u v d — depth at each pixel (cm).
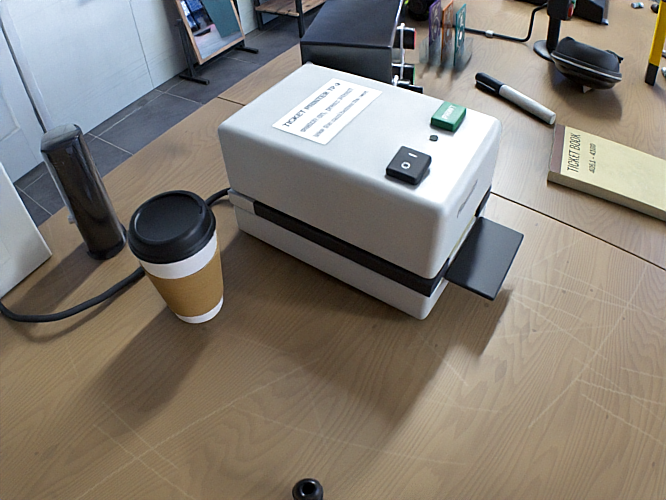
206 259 35.2
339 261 39.0
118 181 57.2
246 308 41.0
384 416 31.7
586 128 51.2
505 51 68.2
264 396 34.6
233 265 44.8
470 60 66.9
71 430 34.2
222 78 277.3
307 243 40.6
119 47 252.1
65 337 41.3
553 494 23.8
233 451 31.7
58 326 42.3
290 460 30.5
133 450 32.6
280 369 36.2
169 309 42.1
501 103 57.5
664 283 32.9
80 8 223.8
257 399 34.5
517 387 30.7
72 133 40.9
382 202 31.5
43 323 42.8
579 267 37.0
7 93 212.4
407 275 34.1
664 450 22.5
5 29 196.9
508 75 62.6
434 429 30.1
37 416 35.4
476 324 35.6
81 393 36.8
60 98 236.8
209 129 62.2
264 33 319.0
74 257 48.8
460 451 28.4
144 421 34.3
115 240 48.1
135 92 273.1
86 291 45.1
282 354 37.1
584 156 45.6
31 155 236.2
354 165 32.9
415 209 29.8
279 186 38.3
